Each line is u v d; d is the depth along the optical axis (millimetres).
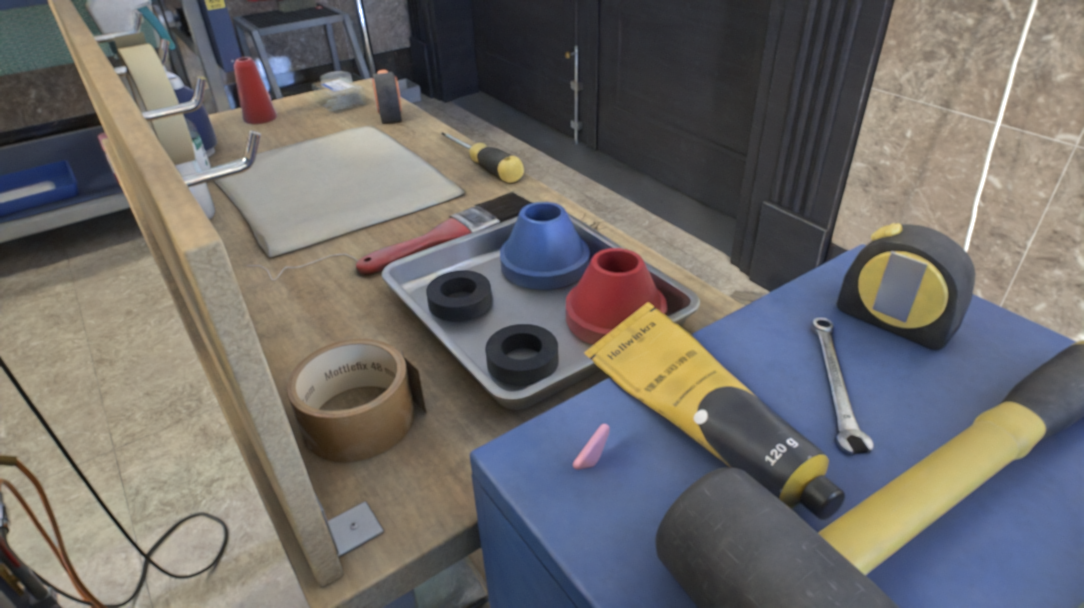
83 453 1506
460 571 1050
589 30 2465
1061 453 364
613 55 2425
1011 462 360
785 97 1654
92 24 1968
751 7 1873
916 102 1418
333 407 551
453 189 850
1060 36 1173
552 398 552
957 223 1440
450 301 628
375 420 489
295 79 3056
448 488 482
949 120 1376
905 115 1447
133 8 696
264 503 477
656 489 353
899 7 1376
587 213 801
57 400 1649
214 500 1391
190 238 280
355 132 1013
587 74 2587
